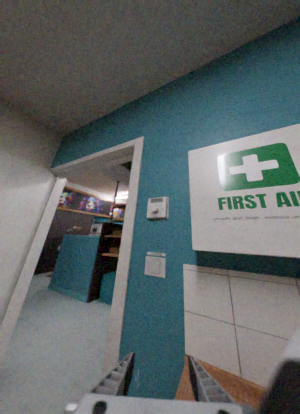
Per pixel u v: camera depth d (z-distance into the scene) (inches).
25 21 25.68
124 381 4.00
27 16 25.07
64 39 27.93
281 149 12.59
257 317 12.98
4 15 25.03
